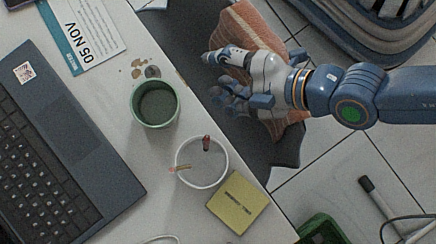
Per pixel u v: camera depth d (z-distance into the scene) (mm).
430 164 1989
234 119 1526
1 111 1230
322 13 1875
